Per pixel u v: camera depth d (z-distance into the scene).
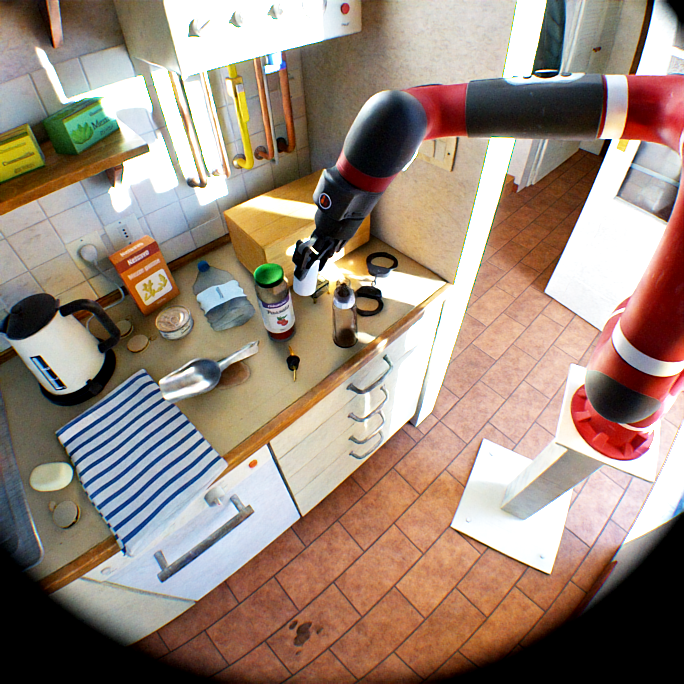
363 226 1.060
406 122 0.459
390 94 0.462
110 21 0.689
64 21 0.635
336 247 0.659
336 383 0.813
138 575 0.738
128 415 0.760
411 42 0.734
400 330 0.900
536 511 1.199
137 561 0.702
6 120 0.651
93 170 0.626
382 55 0.806
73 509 0.612
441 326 1.124
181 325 0.898
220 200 1.085
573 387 0.896
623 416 0.526
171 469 0.676
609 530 1.223
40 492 0.644
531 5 0.572
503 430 1.566
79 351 0.759
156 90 0.818
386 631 1.082
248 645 1.062
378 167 0.493
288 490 1.098
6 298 0.815
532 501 1.169
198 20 0.528
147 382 0.810
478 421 1.606
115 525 0.599
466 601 1.126
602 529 1.233
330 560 1.258
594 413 0.799
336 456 1.152
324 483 1.228
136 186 0.903
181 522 0.725
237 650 1.049
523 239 2.476
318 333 0.899
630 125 0.443
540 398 1.658
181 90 0.786
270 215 0.964
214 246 1.143
